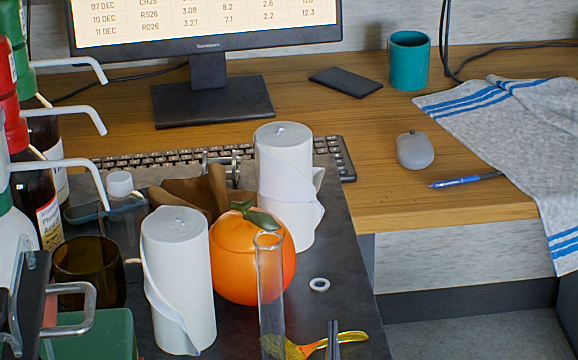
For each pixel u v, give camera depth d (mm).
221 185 1290
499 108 1881
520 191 1642
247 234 1121
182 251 1031
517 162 1712
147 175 1429
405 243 2403
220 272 1129
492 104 1894
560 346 2426
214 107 1899
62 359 942
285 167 1190
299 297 1184
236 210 1139
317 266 1235
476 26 2129
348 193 1653
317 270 1228
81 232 1311
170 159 1716
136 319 1157
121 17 1814
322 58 2098
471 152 1754
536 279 2504
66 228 1320
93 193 1392
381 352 1096
